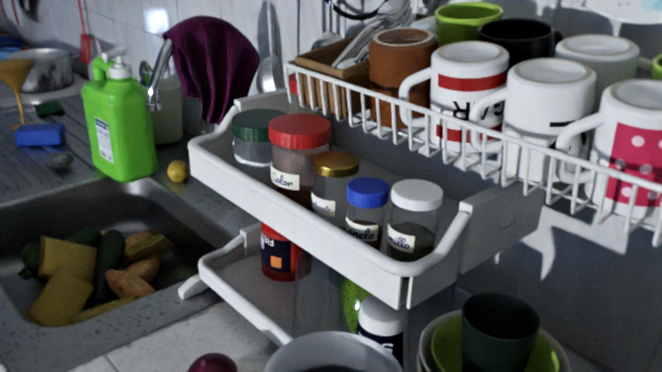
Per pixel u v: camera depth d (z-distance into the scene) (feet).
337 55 2.593
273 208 2.344
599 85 1.888
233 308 3.026
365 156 3.003
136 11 5.315
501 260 2.989
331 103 2.394
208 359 2.416
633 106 1.536
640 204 1.623
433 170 2.682
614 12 2.139
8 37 8.243
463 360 1.888
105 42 6.048
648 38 2.184
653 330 2.485
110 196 4.442
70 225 4.301
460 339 2.053
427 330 1.997
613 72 1.864
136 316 2.932
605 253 2.552
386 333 2.236
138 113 4.128
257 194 2.407
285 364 1.859
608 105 1.589
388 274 1.924
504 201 2.089
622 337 2.602
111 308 3.531
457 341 2.048
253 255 3.272
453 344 2.038
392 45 2.114
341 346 1.926
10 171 4.442
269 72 3.164
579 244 2.634
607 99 1.602
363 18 3.088
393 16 2.678
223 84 3.602
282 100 3.024
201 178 2.748
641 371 2.578
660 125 1.503
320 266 3.193
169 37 3.303
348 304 2.548
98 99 4.055
